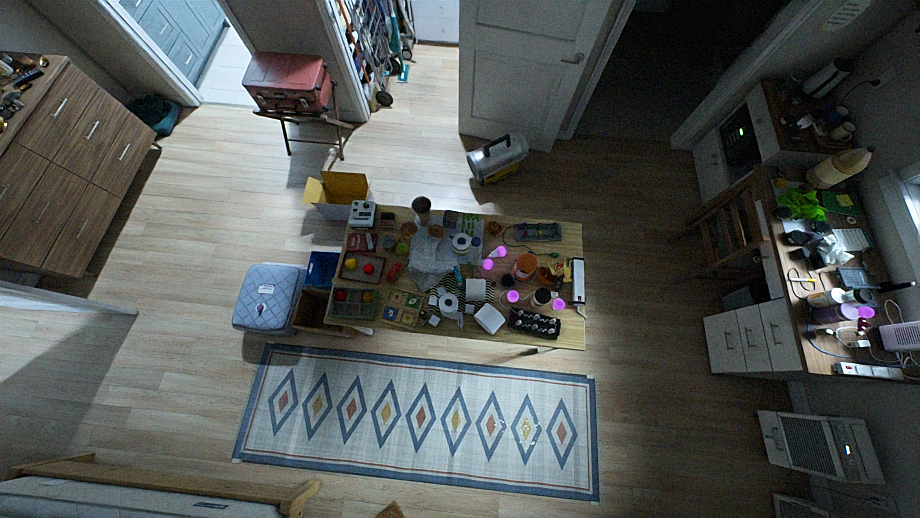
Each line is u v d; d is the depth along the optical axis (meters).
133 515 1.525
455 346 2.392
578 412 2.243
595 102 3.212
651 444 2.184
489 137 2.998
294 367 2.328
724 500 2.077
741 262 2.133
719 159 2.599
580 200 2.827
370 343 2.395
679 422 2.230
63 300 2.002
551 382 2.308
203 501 1.687
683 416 2.244
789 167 2.060
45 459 2.123
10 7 2.251
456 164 2.945
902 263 1.777
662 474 2.123
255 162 2.934
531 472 2.116
